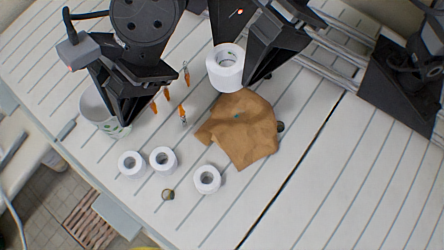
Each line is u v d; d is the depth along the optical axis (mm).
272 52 322
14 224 1054
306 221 529
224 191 554
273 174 565
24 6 760
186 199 549
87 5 740
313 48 673
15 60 680
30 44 698
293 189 553
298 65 655
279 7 256
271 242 517
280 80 641
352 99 622
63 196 1106
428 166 559
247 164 569
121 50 337
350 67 653
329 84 636
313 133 594
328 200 543
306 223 528
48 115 618
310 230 522
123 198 550
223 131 541
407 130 592
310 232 521
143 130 602
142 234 1055
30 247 1021
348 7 725
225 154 581
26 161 851
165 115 614
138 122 609
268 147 561
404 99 590
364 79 611
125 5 250
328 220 528
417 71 493
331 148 582
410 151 574
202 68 654
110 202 548
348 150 579
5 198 793
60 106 626
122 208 543
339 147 582
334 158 574
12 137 882
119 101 392
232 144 555
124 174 538
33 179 1131
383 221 521
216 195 552
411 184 546
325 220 528
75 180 1132
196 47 676
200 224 532
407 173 556
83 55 291
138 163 540
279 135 594
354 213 531
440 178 548
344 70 650
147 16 256
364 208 533
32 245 1024
